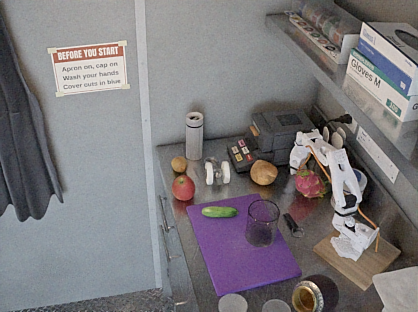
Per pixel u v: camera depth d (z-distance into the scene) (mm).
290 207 1222
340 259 1054
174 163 1304
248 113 1458
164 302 1961
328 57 1014
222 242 1093
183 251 1082
